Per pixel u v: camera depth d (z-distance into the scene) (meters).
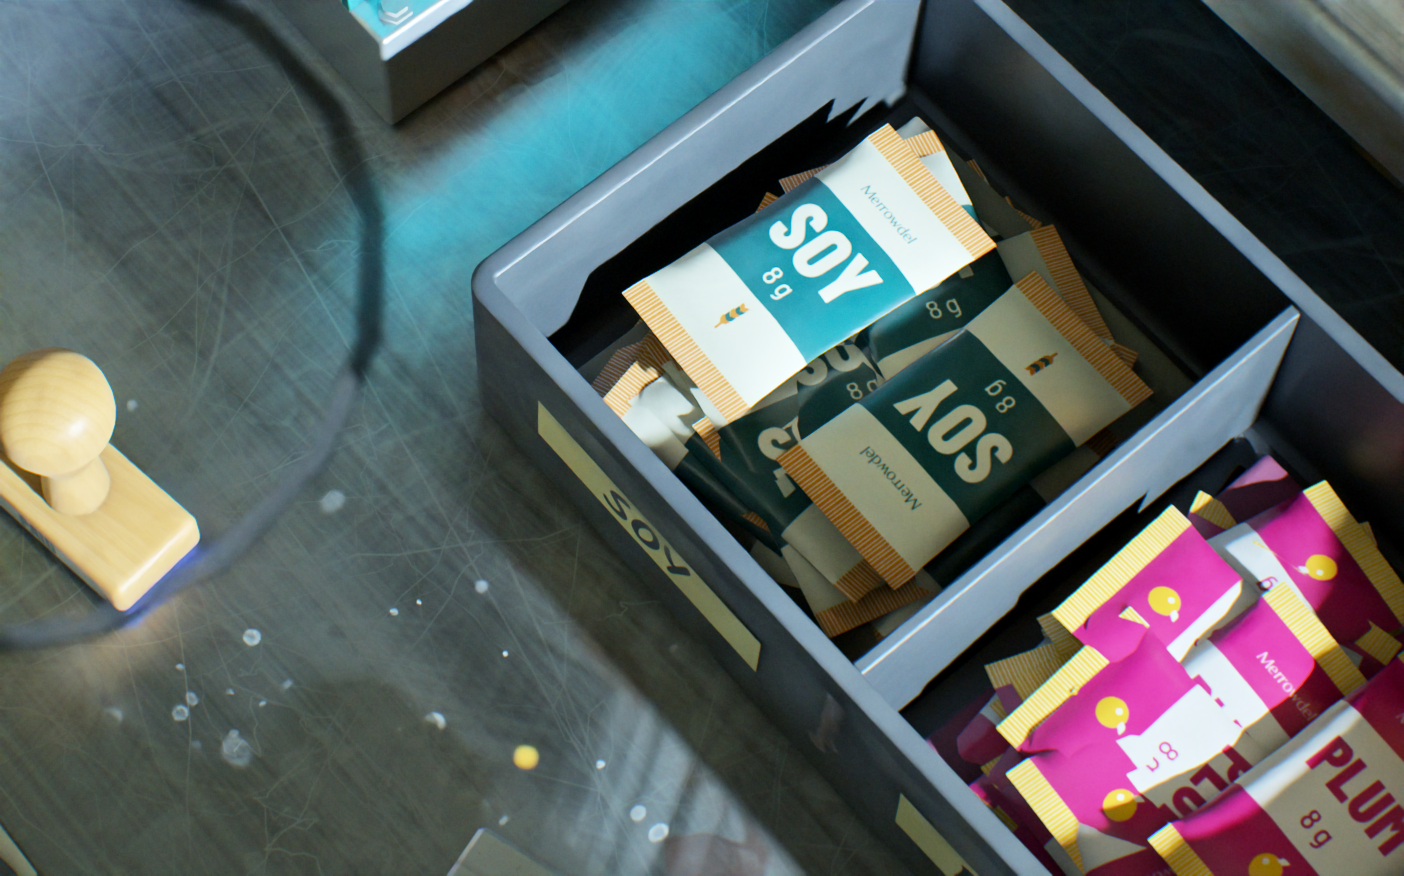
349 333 0.903
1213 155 0.929
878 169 0.880
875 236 0.868
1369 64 0.768
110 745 0.841
